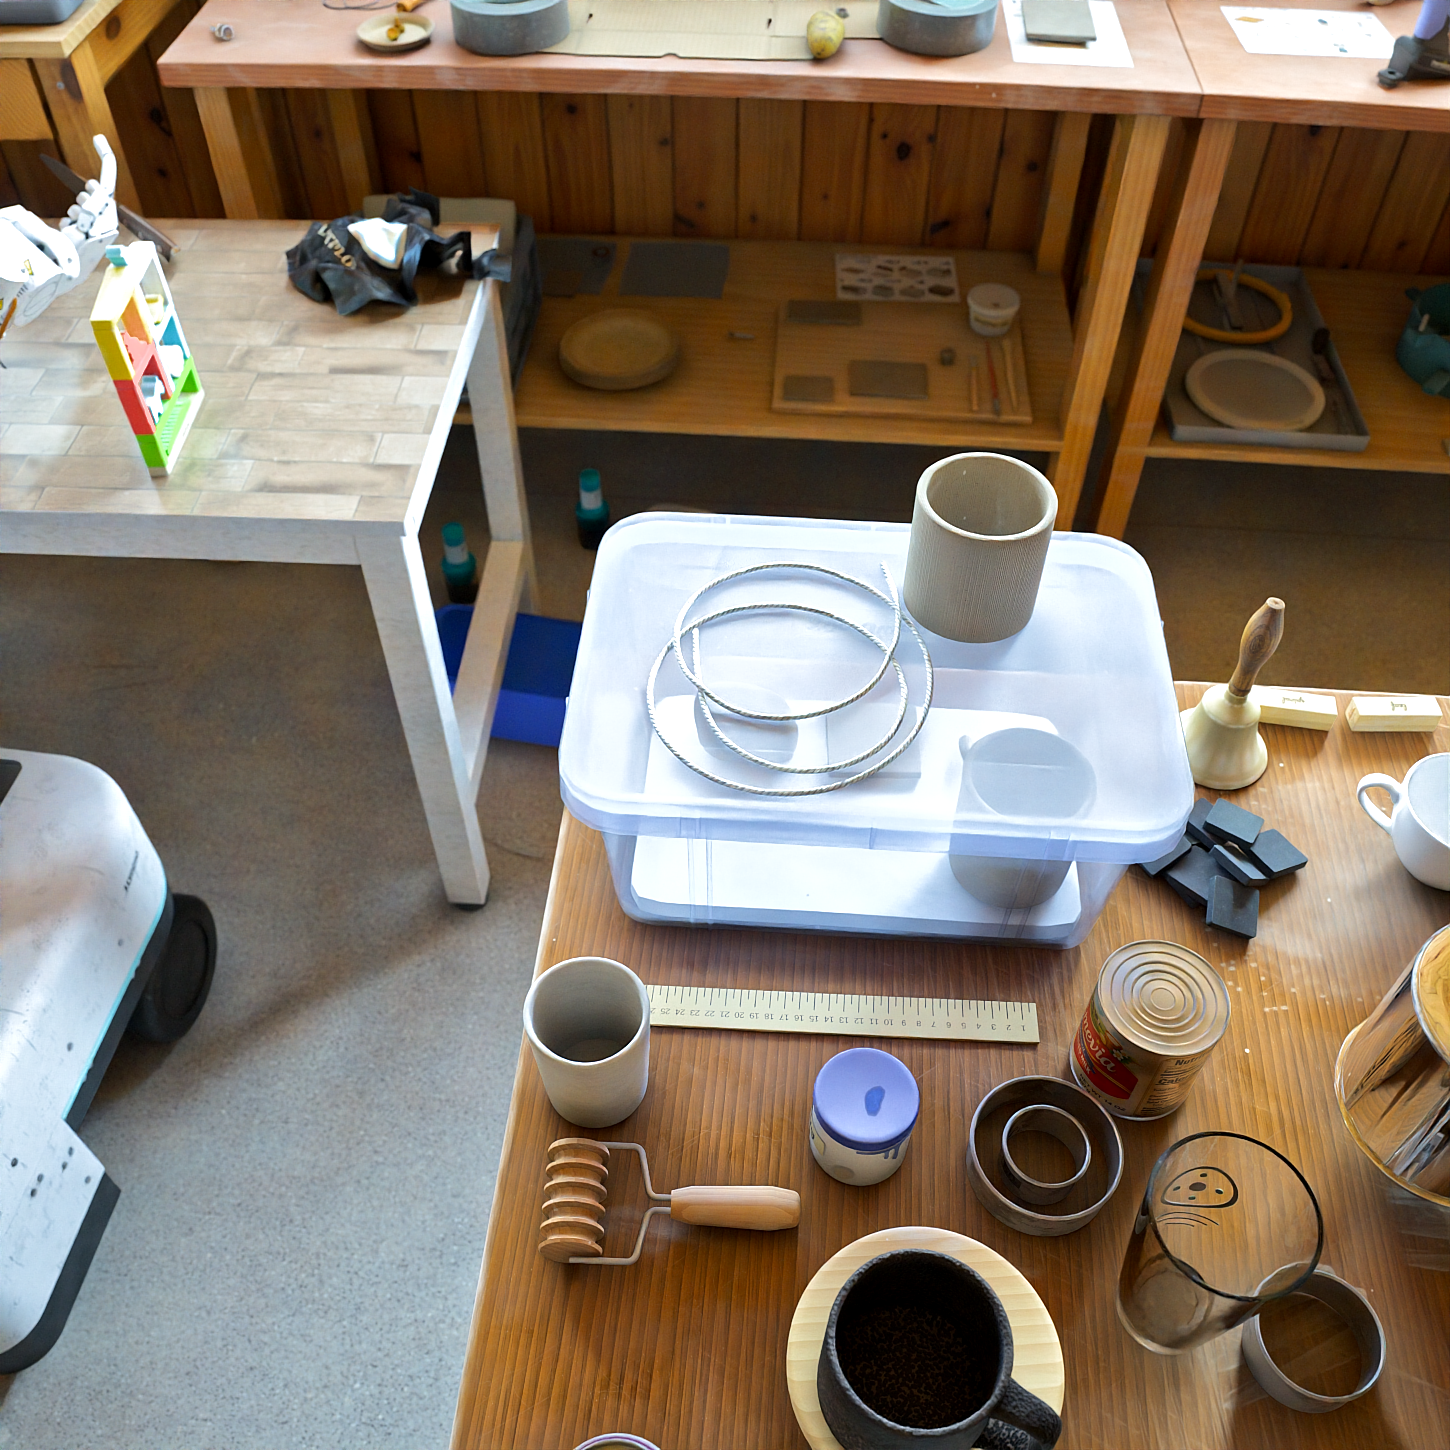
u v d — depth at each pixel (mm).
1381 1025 788
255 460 1393
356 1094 1686
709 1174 848
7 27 1665
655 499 2440
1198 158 1717
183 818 1969
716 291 2341
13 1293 1345
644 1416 754
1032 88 1629
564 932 965
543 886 1893
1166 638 2211
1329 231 2376
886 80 1636
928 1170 850
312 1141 1645
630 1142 862
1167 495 2451
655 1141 863
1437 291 2217
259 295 1600
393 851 1932
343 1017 1757
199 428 1429
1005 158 2327
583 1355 776
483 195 2452
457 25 1674
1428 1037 733
